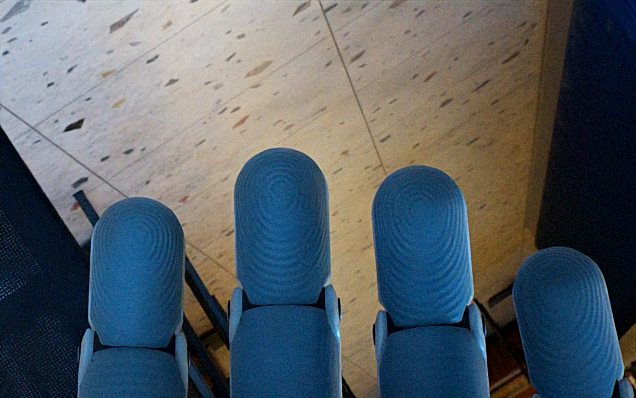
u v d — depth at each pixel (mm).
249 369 235
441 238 227
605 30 4024
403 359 226
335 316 240
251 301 240
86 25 2800
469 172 6204
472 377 224
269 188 238
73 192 3620
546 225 7636
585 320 209
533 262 213
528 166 6886
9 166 788
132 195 3903
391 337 229
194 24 3089
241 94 3658
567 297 209
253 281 239
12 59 2754
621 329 7336
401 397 224
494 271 9785
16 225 789
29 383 792
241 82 3578
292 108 3998
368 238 6262
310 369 233
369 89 4246
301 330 235
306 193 238
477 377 225
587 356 208
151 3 2874
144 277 236
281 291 237
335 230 5737
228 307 244
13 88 2873
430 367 224
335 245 6001
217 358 6300
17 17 2611
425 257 227
